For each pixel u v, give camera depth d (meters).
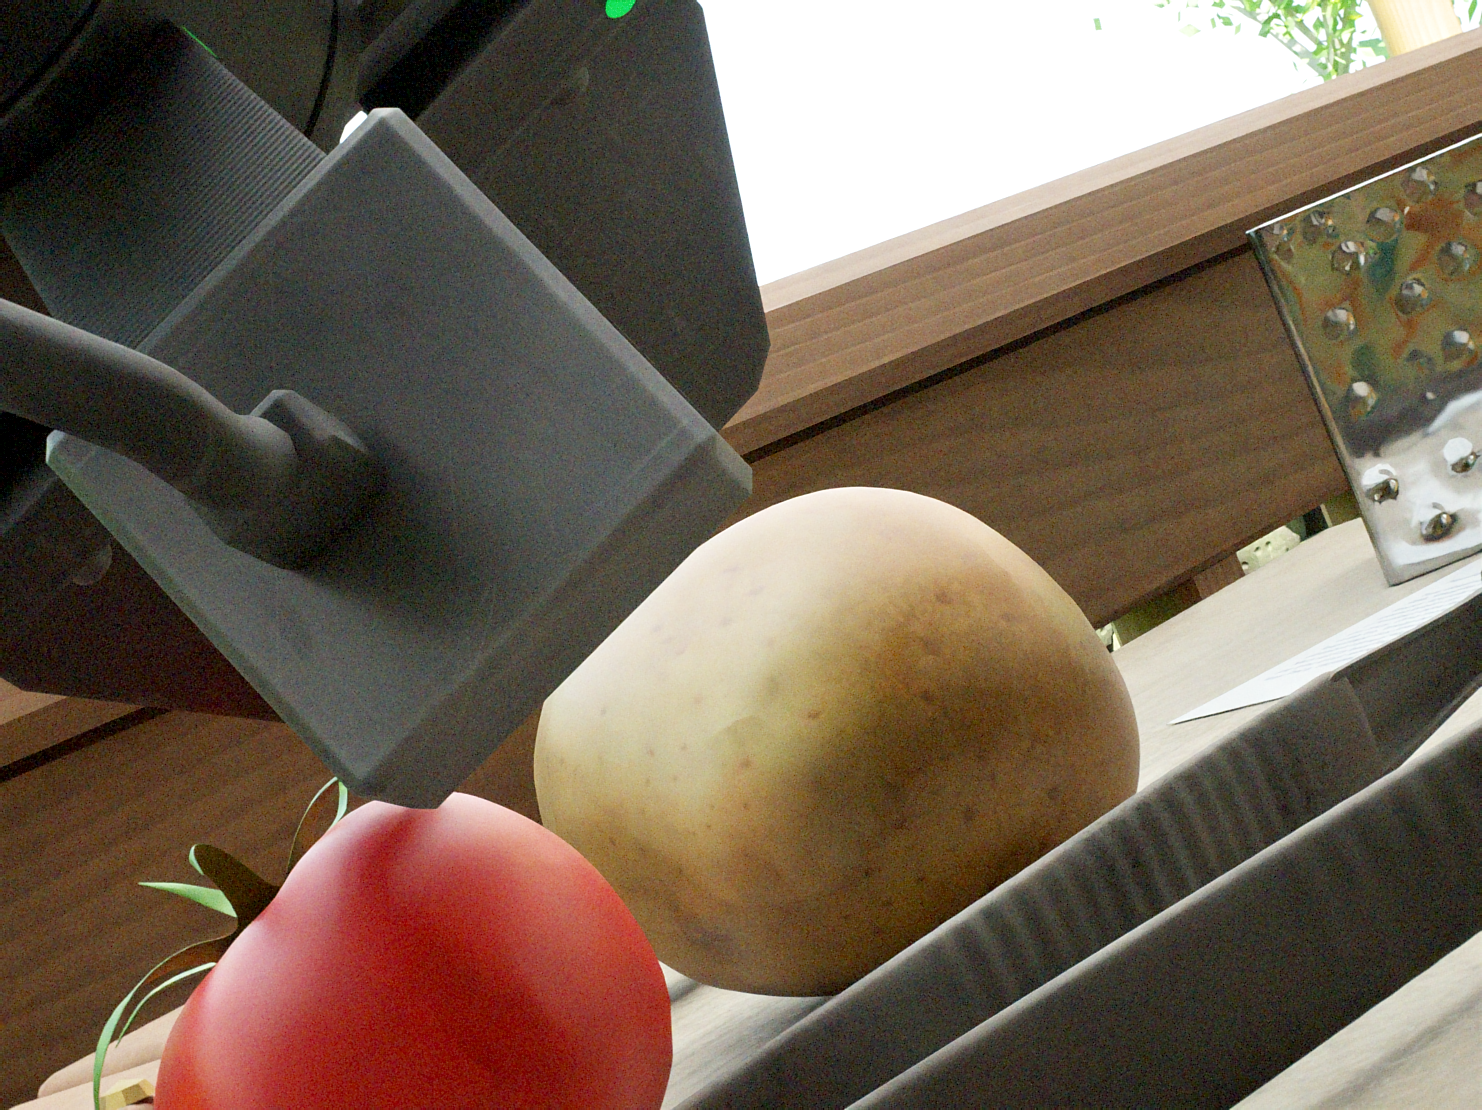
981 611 0.463
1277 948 0.326
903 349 0.841
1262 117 1.000
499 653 0.274
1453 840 0.345
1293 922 0.328
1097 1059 0.308
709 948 0.472
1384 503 0.727
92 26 0.298
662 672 0.462
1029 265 0.889
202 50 0.300
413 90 0.343
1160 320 1.009
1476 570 0.692
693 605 0.468
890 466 0.898
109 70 0.301
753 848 0.453
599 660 0.474
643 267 0.387
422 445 0.277
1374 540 0.729
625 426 0.274
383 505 0.277
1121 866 0.395
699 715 0.455
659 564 0.288
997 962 0.370
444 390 0.277
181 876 0.695
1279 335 1.054
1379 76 1.055
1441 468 0.724
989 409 0.936
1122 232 0.925
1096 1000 0.310
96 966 0.674
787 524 0.474
